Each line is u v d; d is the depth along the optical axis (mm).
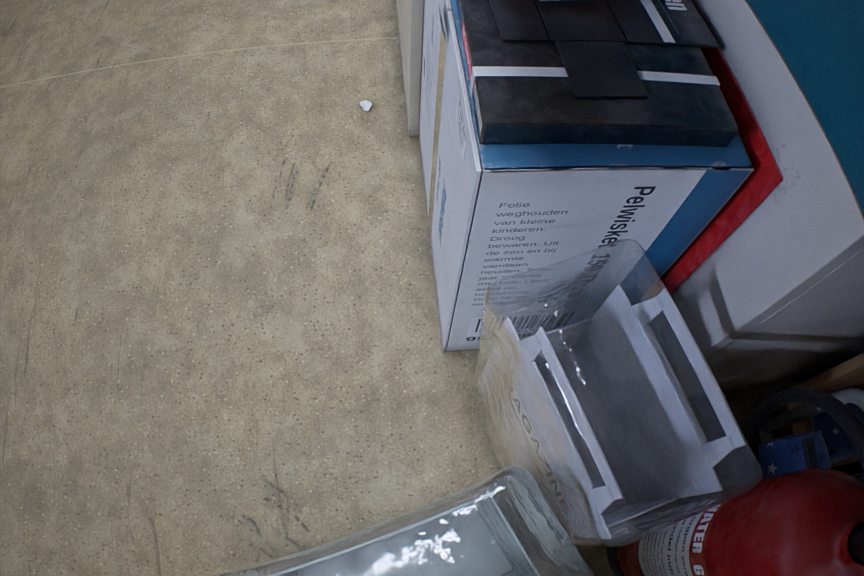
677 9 562
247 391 939
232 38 1265
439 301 964
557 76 511
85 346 956
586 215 585
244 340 974
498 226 594
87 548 813
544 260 677
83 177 1100
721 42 557
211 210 1073
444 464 902
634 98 505
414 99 1049
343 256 1042
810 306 552
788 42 447
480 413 937
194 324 982
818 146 437
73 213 1065
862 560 404
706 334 671
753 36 498
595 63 517
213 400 930
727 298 619
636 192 548
